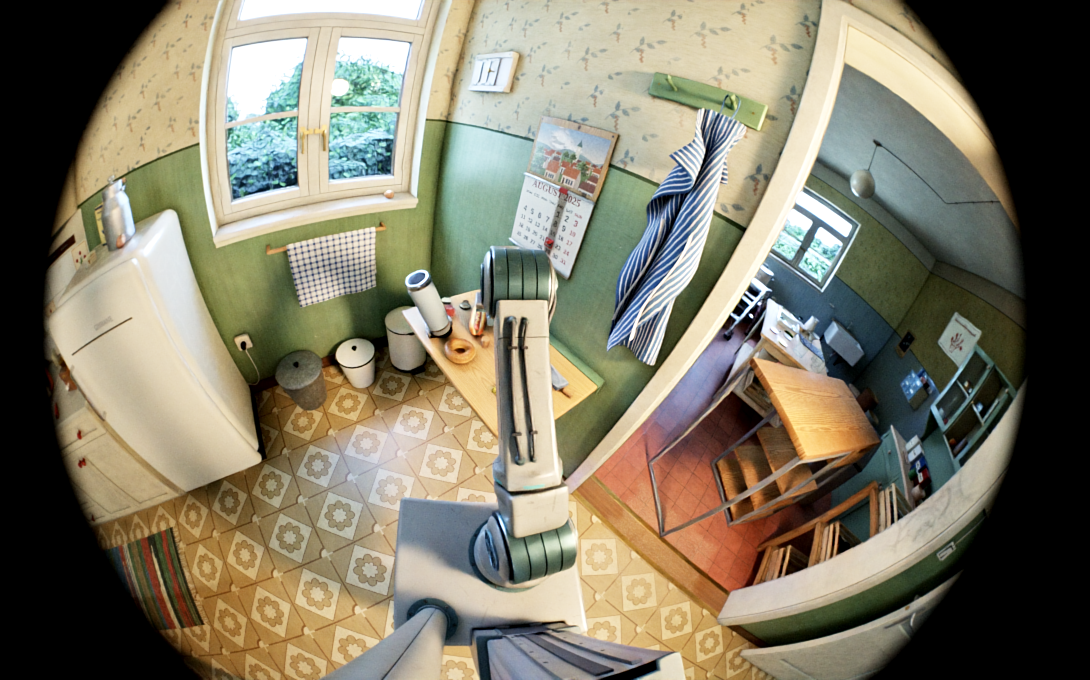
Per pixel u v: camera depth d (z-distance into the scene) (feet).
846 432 2.566
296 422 4.063
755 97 1.318
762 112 1.308
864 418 2.976
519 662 0.524
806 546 3.745
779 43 0.938
